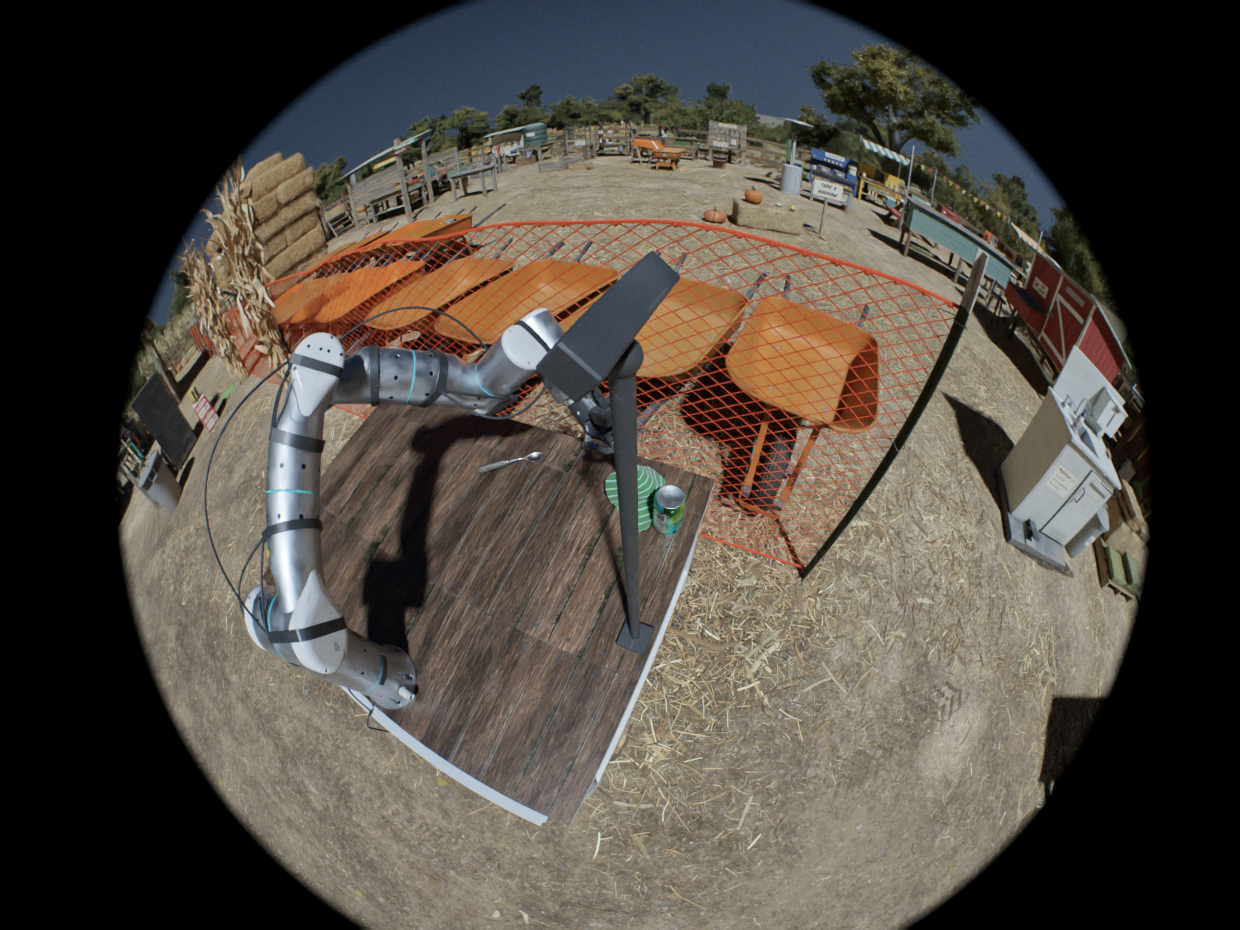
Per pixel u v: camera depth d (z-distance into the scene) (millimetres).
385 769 1053
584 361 173
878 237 4986
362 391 540
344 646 435
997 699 1052
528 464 1039
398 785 1019
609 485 913
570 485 998
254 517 1767
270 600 365
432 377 631
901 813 859
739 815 1020
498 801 560
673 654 1423
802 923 577
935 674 1240
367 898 509
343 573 842
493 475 1020
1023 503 1485
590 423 814
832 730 1187
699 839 968
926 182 36176
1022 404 2414
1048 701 876
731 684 1343
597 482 1001
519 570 865
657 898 789
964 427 2139
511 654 753
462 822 966
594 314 184
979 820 625
